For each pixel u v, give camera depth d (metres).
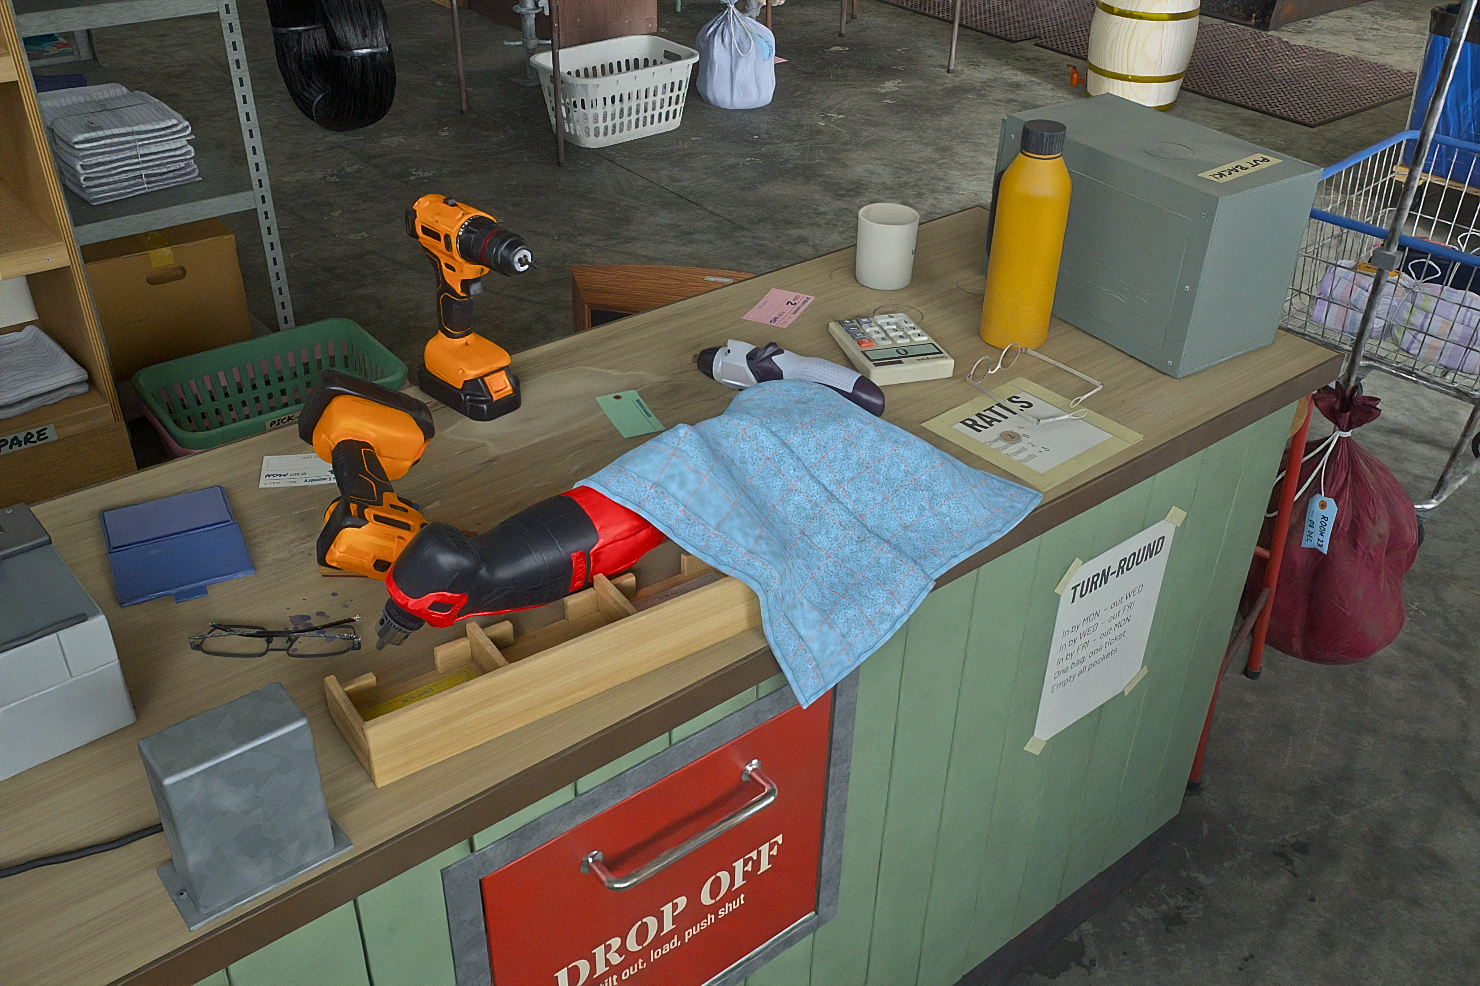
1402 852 2.187
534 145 4.904
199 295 3.188
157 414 2.708
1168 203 1.505
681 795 1.214
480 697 1.024
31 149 2.235
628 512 1.173
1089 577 1.536
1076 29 6.379
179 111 5.112
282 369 3.039
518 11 5.362
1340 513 2.413
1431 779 2.325
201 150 3.250
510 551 1.113
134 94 3.159
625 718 1.077
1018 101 5.472
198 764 0.852
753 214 4.402
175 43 5.859
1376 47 6.243
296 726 0.885
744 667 1.142
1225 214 1.467
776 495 1.245
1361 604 2.447
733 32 5.180
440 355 1.460
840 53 6.001
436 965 1.104
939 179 4.709
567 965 1.219
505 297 3.836
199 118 5.052
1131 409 1.516
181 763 0.852
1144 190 1.527
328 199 4.419
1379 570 2.455
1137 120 1.661
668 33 6.212
